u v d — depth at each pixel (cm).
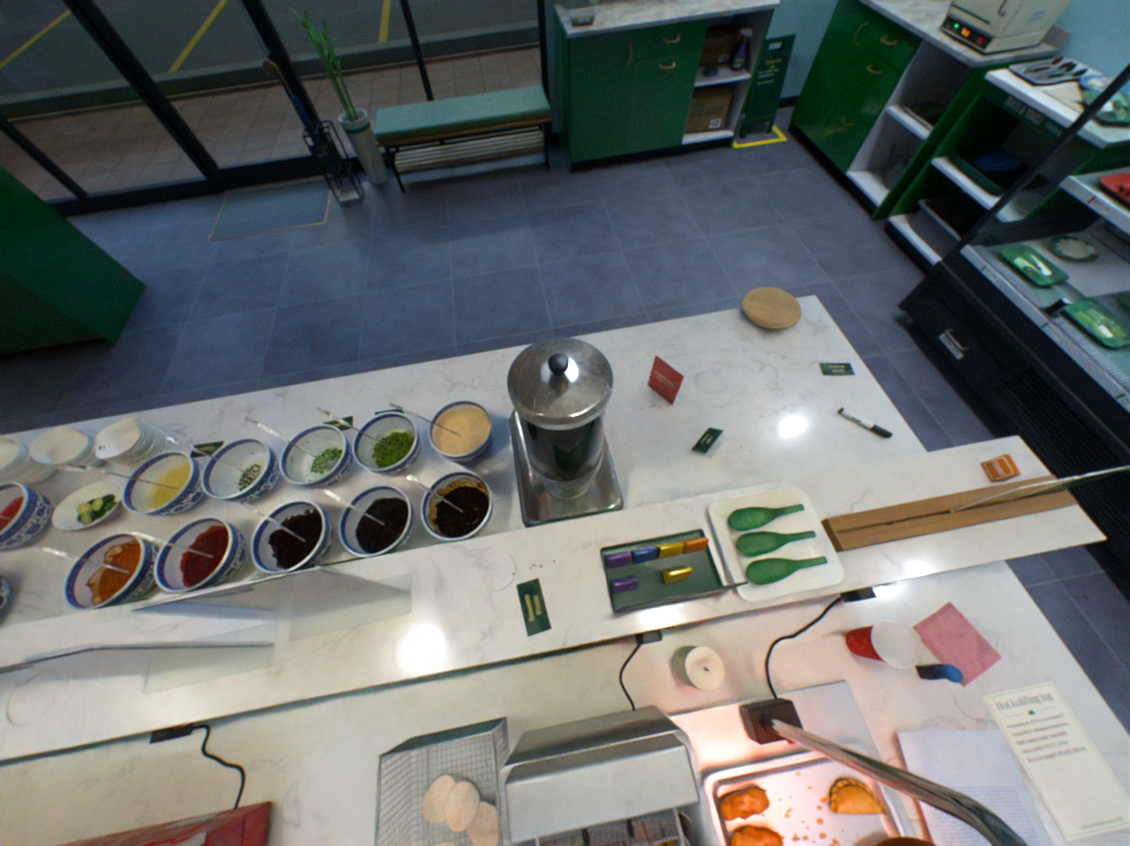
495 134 333.9
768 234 269.9
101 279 252.0
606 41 250.7
